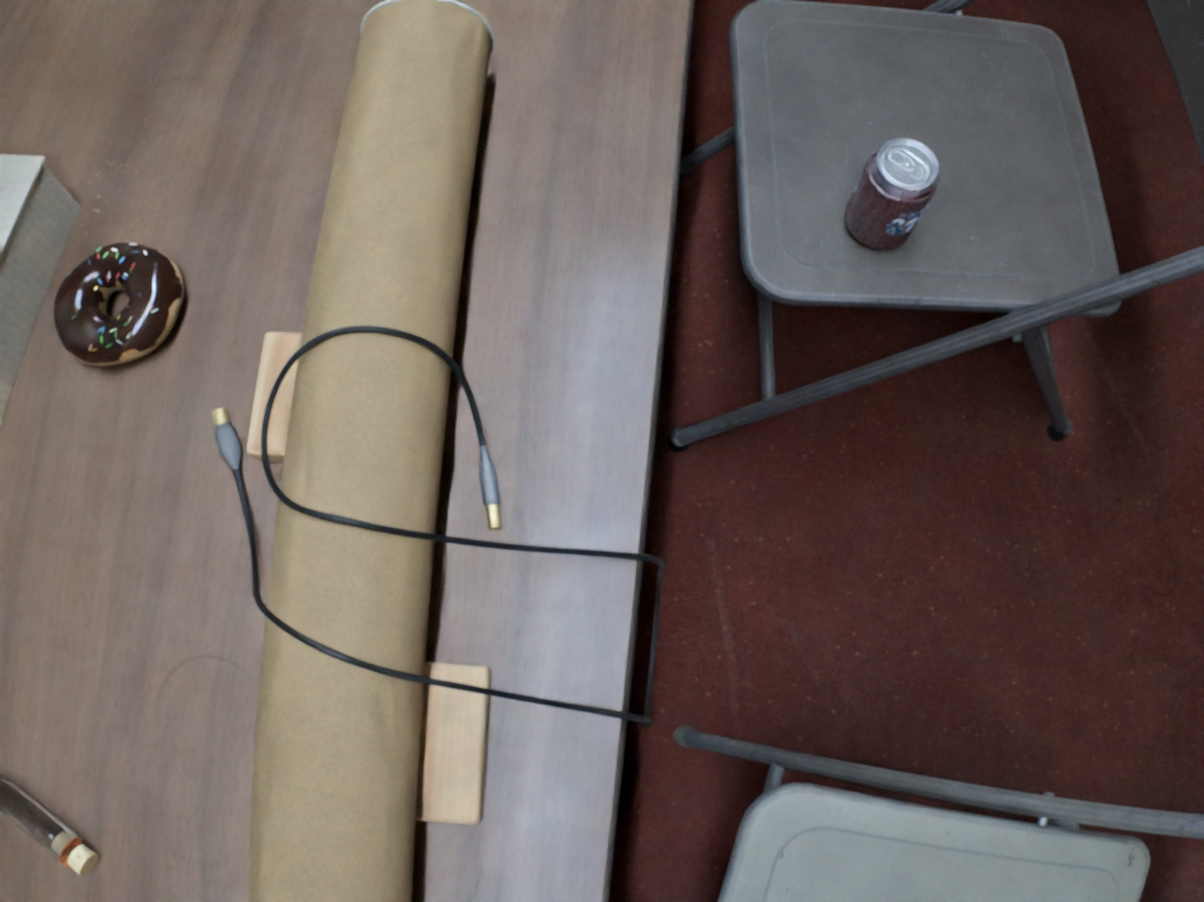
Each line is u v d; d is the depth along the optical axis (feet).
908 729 4.119
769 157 3.221
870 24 3.396
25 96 2.180
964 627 4.243
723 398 4.525
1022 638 4.229
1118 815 2.415
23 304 1.934
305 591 1.579
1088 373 4.585
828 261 3.112
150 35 2.223
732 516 4.374
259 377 1.902
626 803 4.028
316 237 2.056
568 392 1.964
